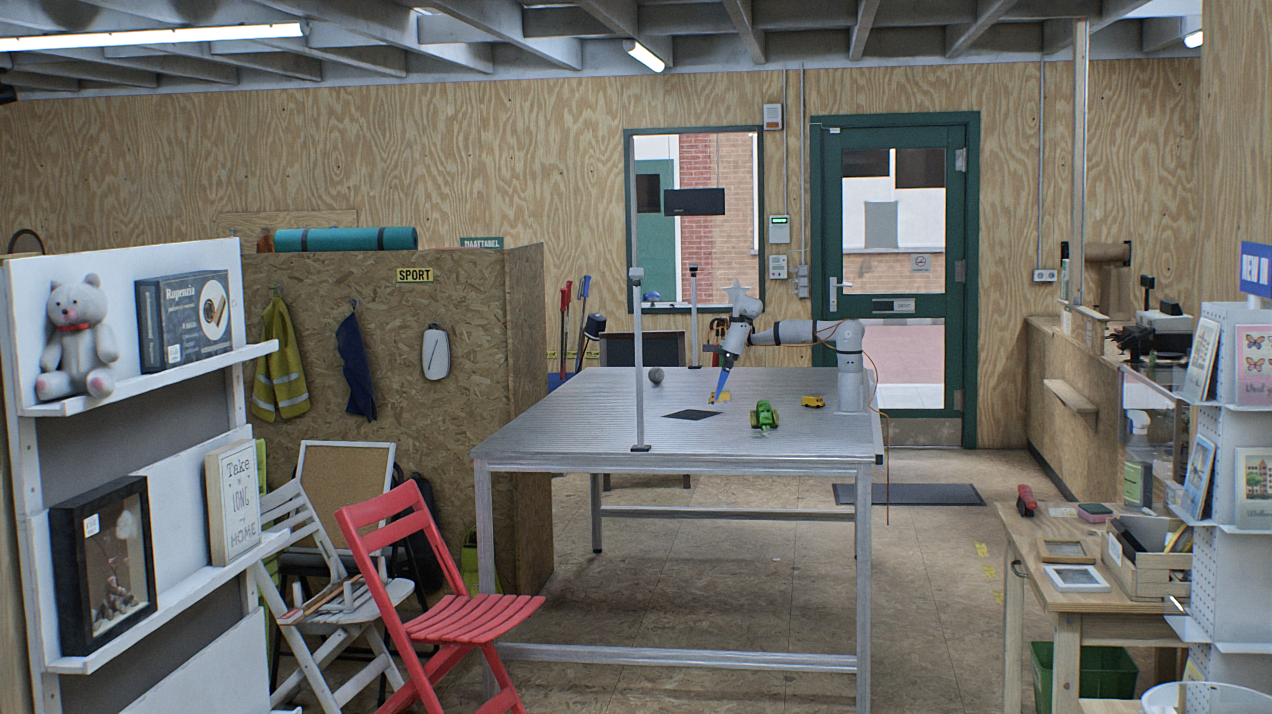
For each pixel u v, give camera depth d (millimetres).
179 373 2340
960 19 6301
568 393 5228
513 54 8228
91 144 8731
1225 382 2373
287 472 5255
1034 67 7789
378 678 4543
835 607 5190
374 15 6040
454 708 4264
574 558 5967
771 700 4270
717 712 4183
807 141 8044
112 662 2302
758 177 8106
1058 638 2830
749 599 5317
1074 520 3449
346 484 4430
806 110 8019
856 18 6304
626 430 4414
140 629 2197
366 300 5107
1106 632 2821
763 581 5554
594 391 5263
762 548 6057
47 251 8885
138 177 8714
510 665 4641
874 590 5392
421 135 8392
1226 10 3235
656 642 4842
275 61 7705
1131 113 7744
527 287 5263
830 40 7935
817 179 8055
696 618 5100
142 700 2343
